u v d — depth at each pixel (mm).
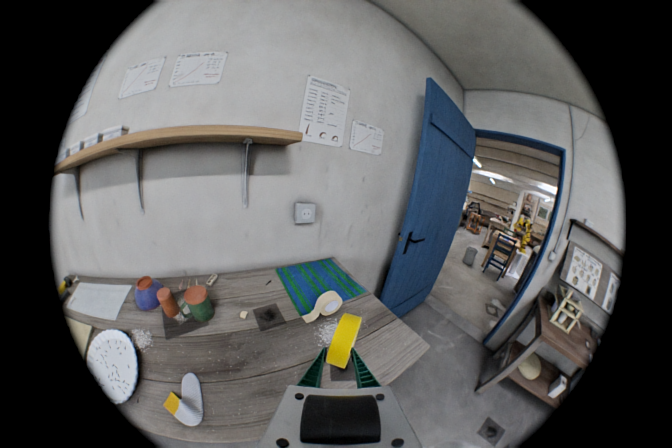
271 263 745
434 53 762
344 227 898
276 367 319
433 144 830
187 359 237
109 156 191
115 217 275
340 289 672
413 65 727
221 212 554
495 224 3524
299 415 52
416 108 866
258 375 285
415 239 1057
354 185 835
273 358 343
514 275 2376
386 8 433
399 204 1078
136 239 361
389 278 1080
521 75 414
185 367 213
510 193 5769
